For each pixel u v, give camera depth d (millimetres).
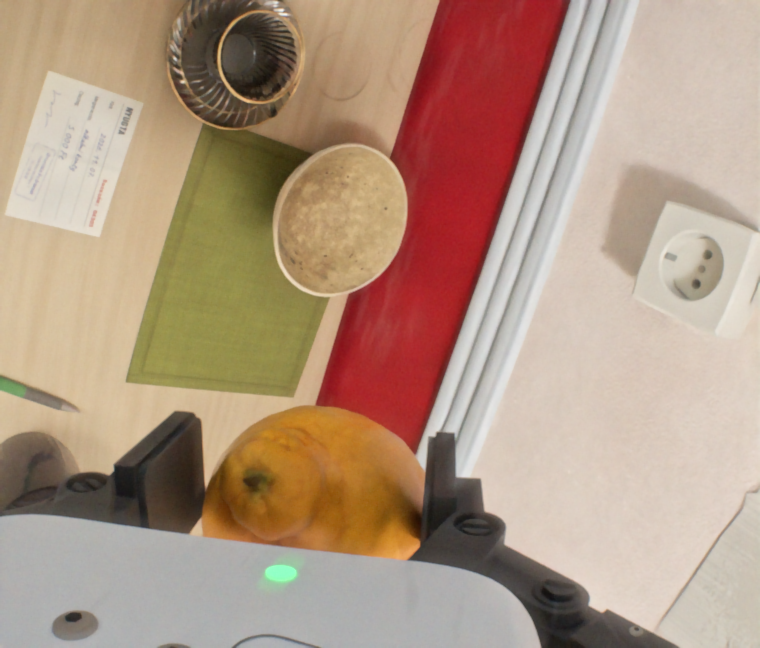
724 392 368
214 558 95
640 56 420
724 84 372
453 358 531
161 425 162
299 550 101
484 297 510
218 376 574
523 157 485
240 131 493
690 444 383
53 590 80
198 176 488
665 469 395
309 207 543
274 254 558
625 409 421
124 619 75
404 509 167
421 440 556
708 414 375
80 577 85
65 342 479
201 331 545
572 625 105
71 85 406
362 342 642
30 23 373
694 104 388
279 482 147
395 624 81
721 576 356
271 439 155
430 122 584
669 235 360
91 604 78
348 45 520
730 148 369
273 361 604
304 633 77
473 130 542
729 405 365
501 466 500
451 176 560
